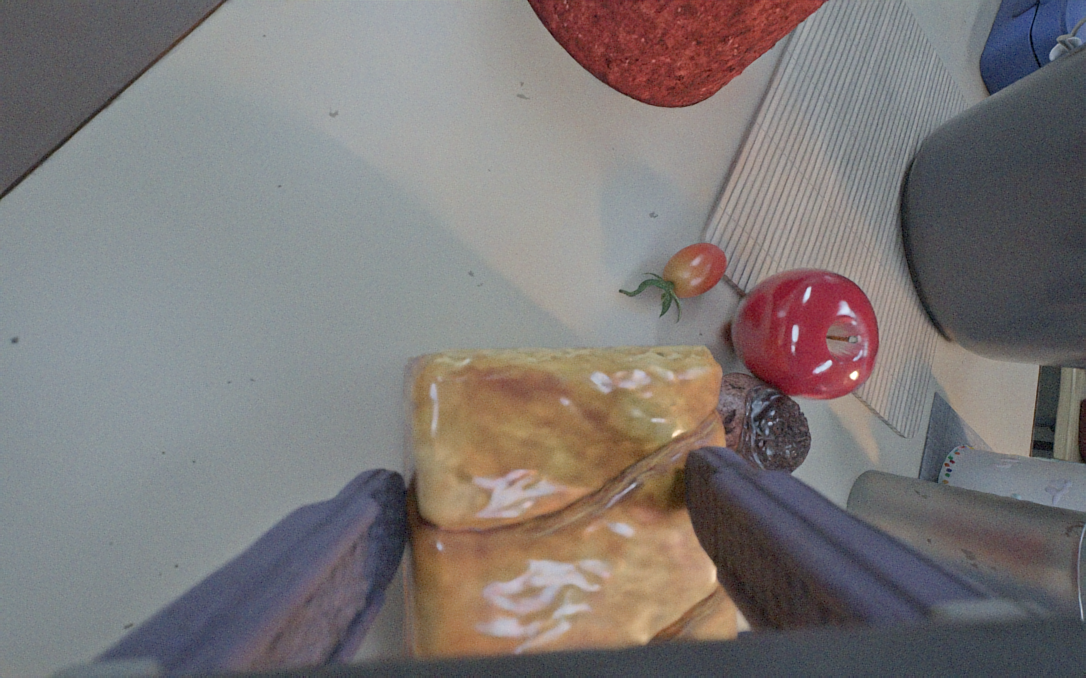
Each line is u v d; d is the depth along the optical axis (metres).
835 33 0.345
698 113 0.272
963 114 0.347
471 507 0.094
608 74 0.233
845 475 0.309
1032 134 0.280
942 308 0.346
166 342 0.145
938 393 0.380
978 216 0.303
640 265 0.240
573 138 0.227
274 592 0.060
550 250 0.215
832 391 0.213
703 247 0.227
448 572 0.090
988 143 0.304
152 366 0.143
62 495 0.131
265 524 0.153
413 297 0.183
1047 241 0.272
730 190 0.273
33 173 0.134
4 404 0.127
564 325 0.215
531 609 0.097
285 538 0.074
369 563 0.091
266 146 0.163
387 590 0.169
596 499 0.111
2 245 0.130
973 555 0.241
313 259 0.167
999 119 0.305
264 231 0.160
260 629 0.054
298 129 0.169
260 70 0.164
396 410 0.176
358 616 0.084
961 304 0.331
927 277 0.344
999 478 0.335
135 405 0.140
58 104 0.334
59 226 0.136
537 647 0.097
